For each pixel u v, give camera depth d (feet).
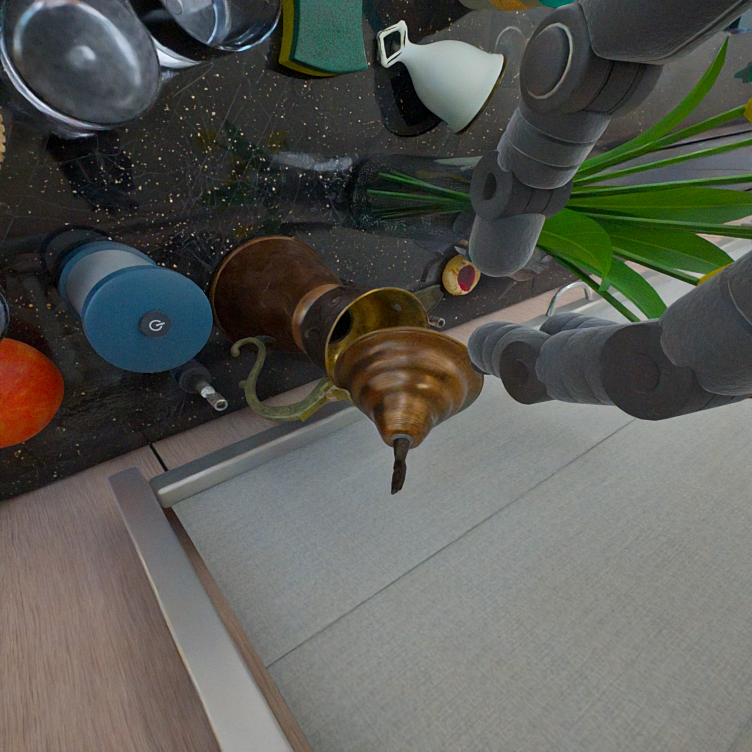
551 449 1.245
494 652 0.800
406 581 0.936
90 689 0.857
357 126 1.507
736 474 1.119
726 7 0.329
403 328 0.916
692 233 1.102
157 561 0.897
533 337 0.489
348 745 0.698
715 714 0.694
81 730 0.798
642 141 0.880
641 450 1.222
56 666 0.900
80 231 1.190
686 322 0.304
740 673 0.740
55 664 0.904
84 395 1.340
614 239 1.177
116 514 1.256
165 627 0.953
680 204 1.101
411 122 1.614
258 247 1.415
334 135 1.475
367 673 0.787
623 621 0.828
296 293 1.267
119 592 1.037
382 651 0.817
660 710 0.704
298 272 1.320
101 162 1.161
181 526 1.197
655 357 0.330
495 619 0.851
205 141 1.275
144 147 1.201
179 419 1.534
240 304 1.361
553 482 1.146
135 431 1.465
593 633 0.814
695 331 0.297
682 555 0.936
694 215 1.099
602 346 0.378
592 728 0.691
